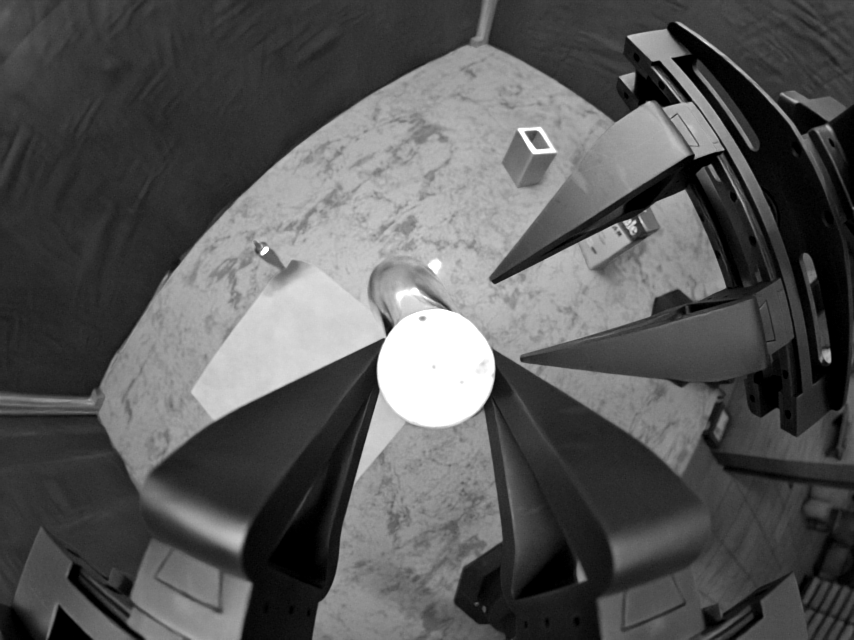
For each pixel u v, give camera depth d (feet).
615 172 0.216
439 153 1.833
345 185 1.755
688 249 1.832
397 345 0.226
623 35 1.289
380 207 1.733
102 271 1.070
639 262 1.766
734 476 4.017
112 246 1.071
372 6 1.217
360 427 0.249
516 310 1.651
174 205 1.314
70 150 0.535
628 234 1.294
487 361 0.227
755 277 0.241
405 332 0.225
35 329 0.726
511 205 1.780
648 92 0.252
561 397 0.204
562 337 1.636
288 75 1.303
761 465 2.825
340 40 1.312
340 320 1.592
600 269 1.732
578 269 1.722
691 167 0.202
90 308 1.081
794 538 3.415
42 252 0.633
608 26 1.310
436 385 0.228
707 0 0.550
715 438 3.895
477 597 1.289
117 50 0.428
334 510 0.198
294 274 1.579
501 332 1.624
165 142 1.000
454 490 1.455
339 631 1.218
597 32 1.427
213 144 1.250
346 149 1.812
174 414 1.434
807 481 1.796
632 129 0.193
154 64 0.623
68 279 0.854
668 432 1.551
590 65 1.748
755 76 0.709
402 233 1.706
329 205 1.723
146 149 0.928
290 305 1.595
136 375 1.455
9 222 0.387
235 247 1.649
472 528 1.414
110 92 0.551
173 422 1.424
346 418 0.207
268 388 1.504
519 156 1.613
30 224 0.509
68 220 0.720
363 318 1.600
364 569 1.336
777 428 2.710
